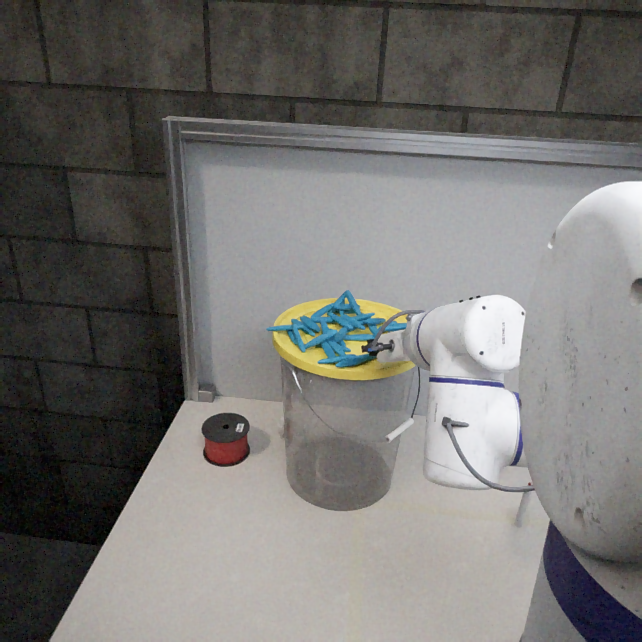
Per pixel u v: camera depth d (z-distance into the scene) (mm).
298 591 1038
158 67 1326
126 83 1352
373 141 1206
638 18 1163
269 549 1121
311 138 1217
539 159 1178
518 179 1239
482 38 1215
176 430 1444
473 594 1048
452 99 1276
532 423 236
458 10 1197
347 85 1291
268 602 1015
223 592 1030
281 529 1168
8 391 1836
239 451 1335
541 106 1260
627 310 161
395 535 1166
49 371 1777
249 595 1027
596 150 1158
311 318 1191
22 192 1514
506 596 1047
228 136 1225
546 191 1244
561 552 230
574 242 205
